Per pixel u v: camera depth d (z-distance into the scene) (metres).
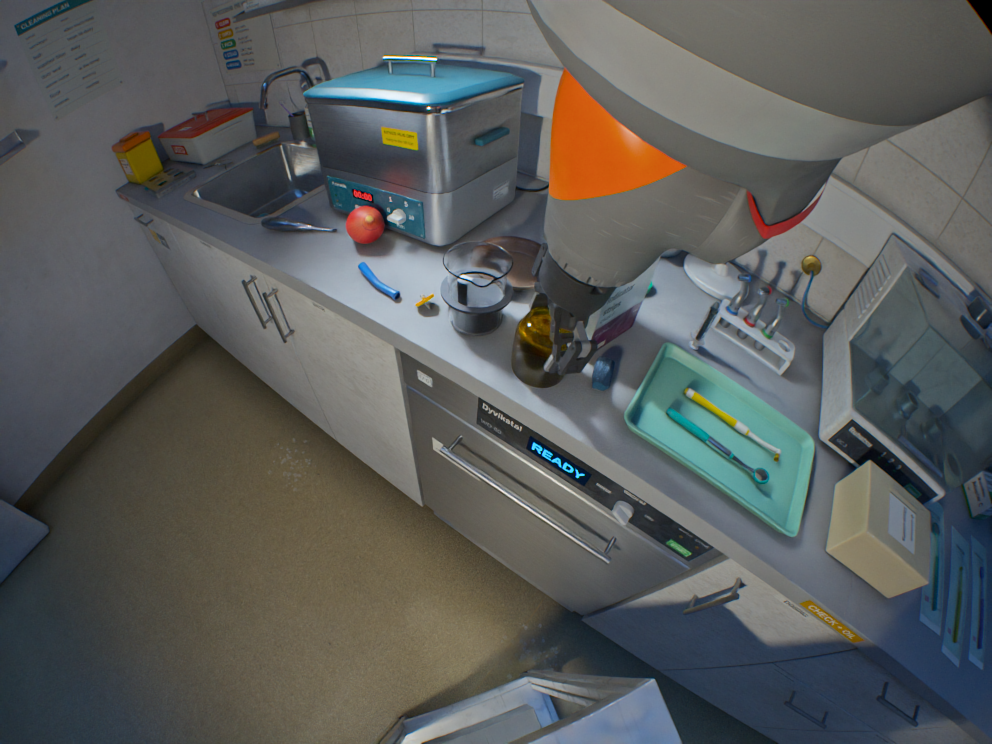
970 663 0.194
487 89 0.506
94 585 1.253
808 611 0.354
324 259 0.708
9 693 0.949
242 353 1.530
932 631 0.254
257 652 1.145
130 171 1.091
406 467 1.100
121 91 0.942
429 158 0.547
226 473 1.509
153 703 1.026
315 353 0.947
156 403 1.730
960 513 0.329
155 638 1.156
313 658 1.137
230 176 1.059
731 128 0.066
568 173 0.224
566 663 1.087
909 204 0.316
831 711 0.455
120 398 1.683
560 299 0.360
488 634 1.158
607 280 0.296
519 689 0.939
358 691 1.079
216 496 1.456
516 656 1.114
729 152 0.079
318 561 1.312
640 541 0.568
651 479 0.444
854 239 0.419
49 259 1.089
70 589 1.237
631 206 0.205
